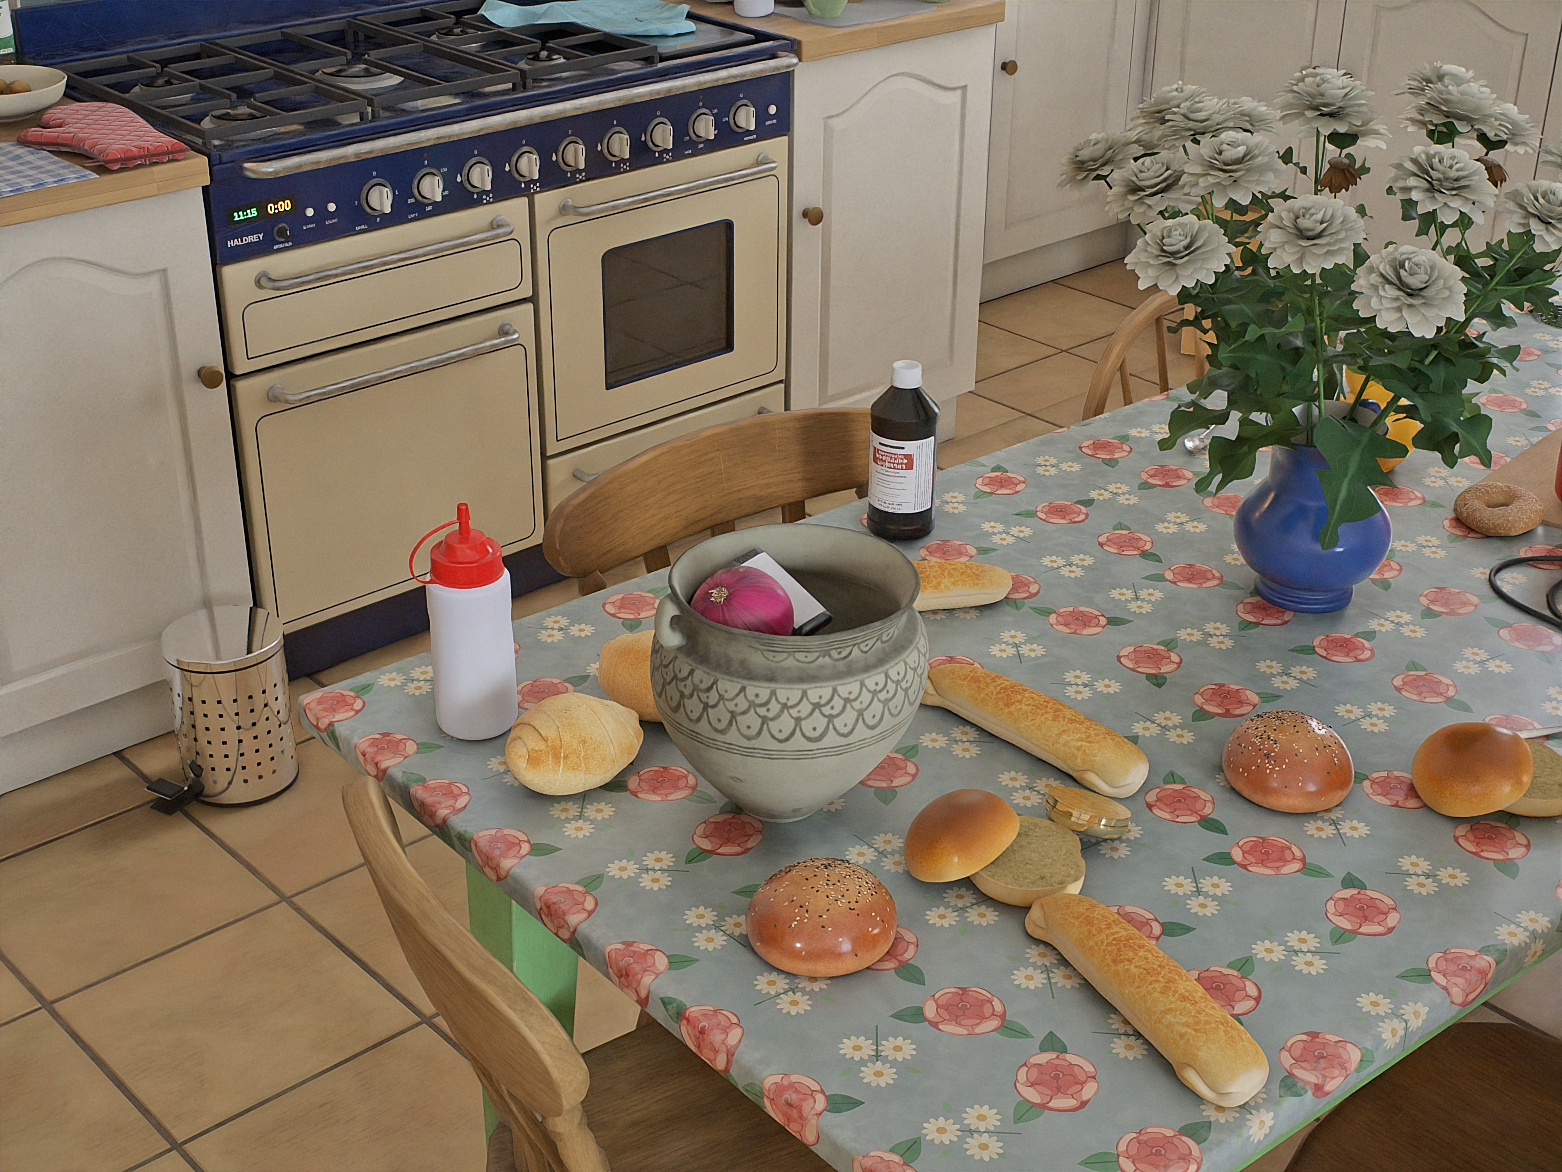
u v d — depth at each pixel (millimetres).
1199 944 1532
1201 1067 1376
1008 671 1891
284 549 3198
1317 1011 1465
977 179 3984
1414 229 4634
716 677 1551
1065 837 1620
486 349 3266
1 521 2865
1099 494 2234
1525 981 2716
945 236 3979
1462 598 2027
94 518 2960
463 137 3068
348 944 2764
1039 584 2045
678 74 3375
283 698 3037
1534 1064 1856
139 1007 2644
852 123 3705
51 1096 2495
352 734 1784
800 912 1486
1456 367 1837
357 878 2897
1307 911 1569
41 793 3081
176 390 2984
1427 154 1687
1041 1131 1353
